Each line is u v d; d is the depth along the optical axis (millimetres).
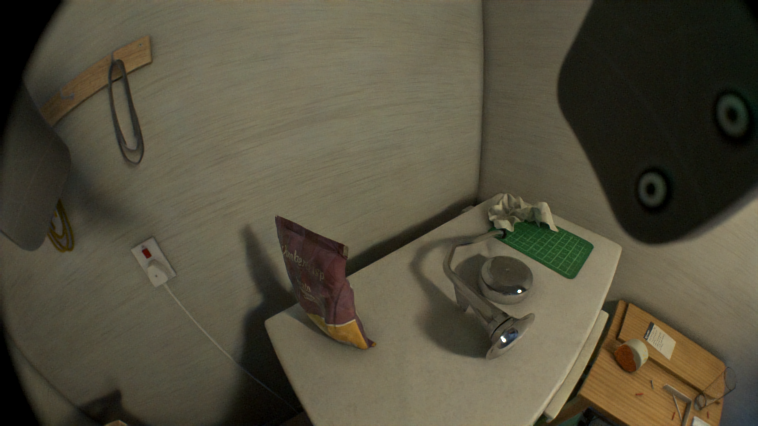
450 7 601
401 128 718
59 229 166
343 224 733
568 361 369
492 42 732
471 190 1105
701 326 416
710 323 380
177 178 381
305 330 479
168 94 295
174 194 388
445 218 1061
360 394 365
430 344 445
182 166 380
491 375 377
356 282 597
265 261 609
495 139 944
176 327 472
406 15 538
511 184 978
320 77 499
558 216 793
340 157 634
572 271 561
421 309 518
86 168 204
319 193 639
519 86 751
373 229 821
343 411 337
